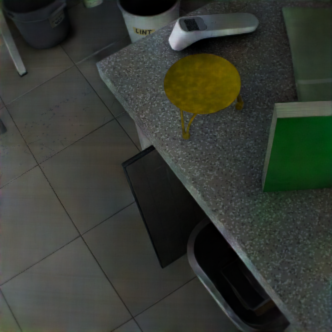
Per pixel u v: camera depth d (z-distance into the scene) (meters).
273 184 0.621
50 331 1.470
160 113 0.716
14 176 1.752
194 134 0.694
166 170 1.115
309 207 0.624
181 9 1.921
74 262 1.575
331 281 0.575
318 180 0.613
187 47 0.772
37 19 1.852
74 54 2.005
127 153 1.751
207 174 0.662
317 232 0.607
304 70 0.725
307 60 0.734
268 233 0.614
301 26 0.766
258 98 0.713
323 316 0.555
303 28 0.765
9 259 1.599
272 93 0.715
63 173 1.737
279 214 0.624
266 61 0.745
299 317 0.558
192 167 0.669
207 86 0.657
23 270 1.577
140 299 1.497
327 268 0.583
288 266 0.590
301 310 0.562
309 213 0.621
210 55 0.673
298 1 0.804
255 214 0.628
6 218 1.674
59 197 1.693
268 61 0.744
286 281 0.582
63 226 1.640
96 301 1.506
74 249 1.597
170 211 1.275
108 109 1.854
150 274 1.533
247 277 1.427
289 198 0.633
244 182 0.651
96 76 1.934
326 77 0.715
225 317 1.445
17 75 1.984
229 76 0.657
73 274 1.555
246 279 1.426
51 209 1.675
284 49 0.754
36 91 1.932
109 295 1.512
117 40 2.018
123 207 1.653
